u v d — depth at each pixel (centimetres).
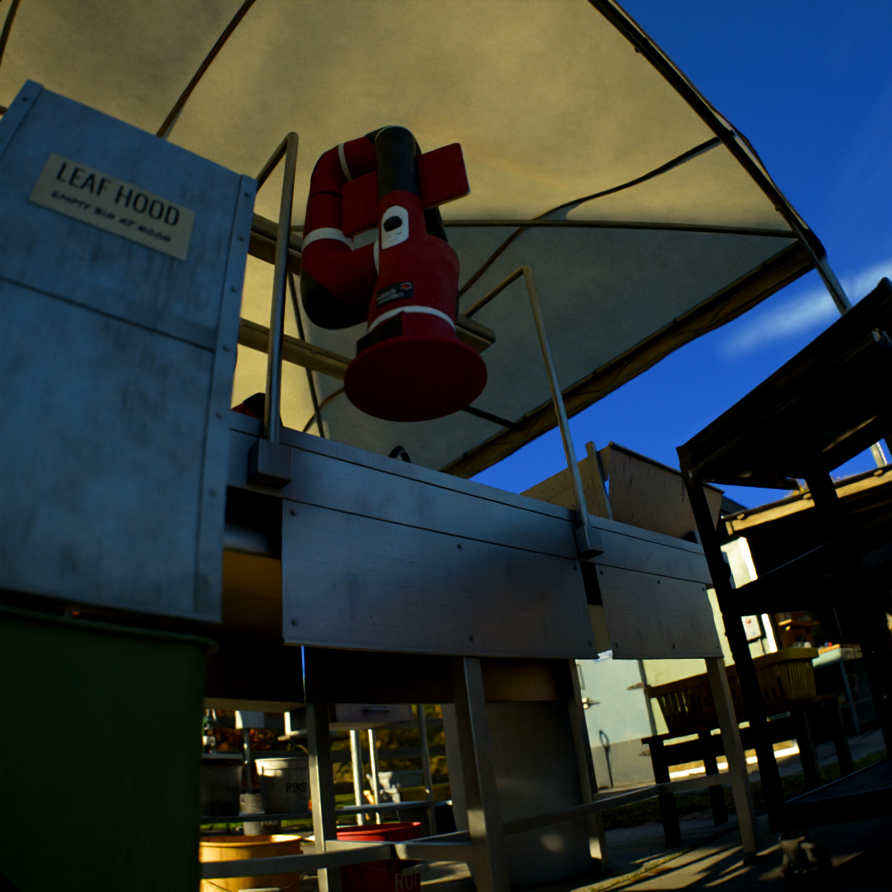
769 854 147.4
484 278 299.3
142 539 53.7
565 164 228.7
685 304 293.2
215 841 139.5
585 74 188.6
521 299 301.8
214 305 71.2
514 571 127.4
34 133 61.8
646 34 162.1
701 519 144.2
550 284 295.1
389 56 181.5
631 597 152.4
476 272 298.2
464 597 114.8
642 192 245.6
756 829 146.8
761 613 138.2
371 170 135.5
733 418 138.7
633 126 208.6
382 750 732.5
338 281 112.2
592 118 205.0
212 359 67.9
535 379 339.7
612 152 220.1
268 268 313.9
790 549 711.0
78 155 65.4
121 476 54.8
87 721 42.2
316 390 377.1
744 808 149.4
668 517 187.9
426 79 190.8
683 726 220.7
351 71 188.8
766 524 633.4
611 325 307.3
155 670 47.9
